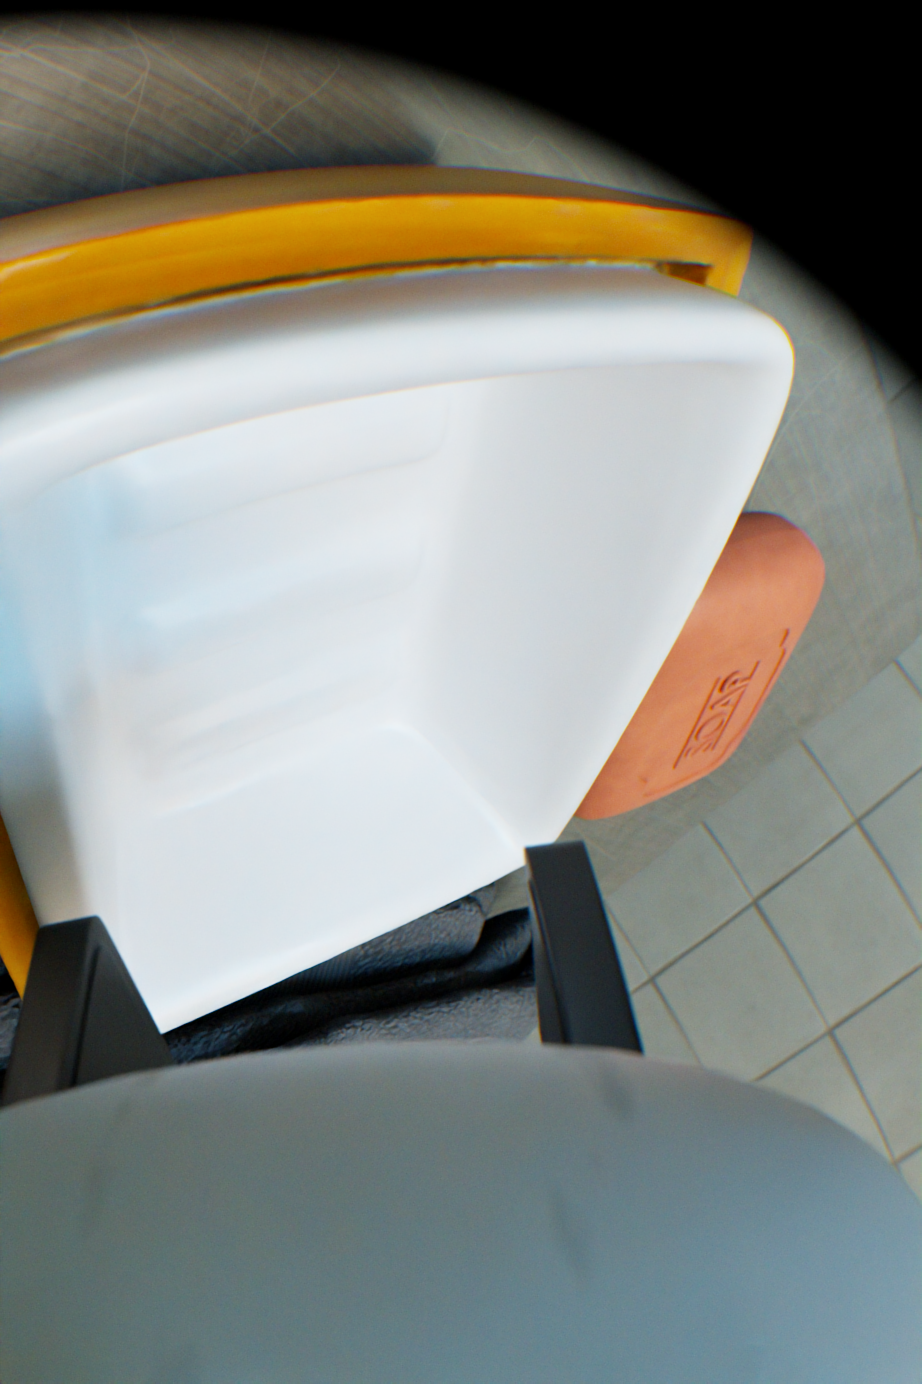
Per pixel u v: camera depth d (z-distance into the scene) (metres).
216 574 0.103
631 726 0.181
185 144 0.062
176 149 0.062
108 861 0.131
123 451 0.053
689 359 0.052
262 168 0.067
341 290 0.053
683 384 0.063
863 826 0.748
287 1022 0.234
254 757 0.144
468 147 0.064
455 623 0.122
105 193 0.067
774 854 0.834
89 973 0.069
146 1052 0.078
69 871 0.097
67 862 0.096
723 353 0.051
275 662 0.124
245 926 0.151
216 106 0.057
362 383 0.051
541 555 0.100
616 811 0.217
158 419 0.050
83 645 0.099
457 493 0.099
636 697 0.110
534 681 0.120
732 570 0.141
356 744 0.147
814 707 0.279
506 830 0.151
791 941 0.840
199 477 0.084
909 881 0.721
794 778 0.795
